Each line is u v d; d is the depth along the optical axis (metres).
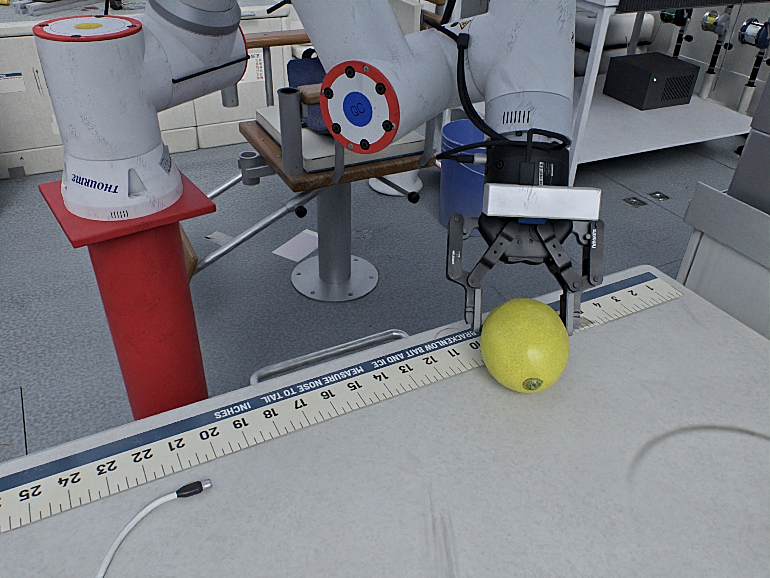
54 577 0.404
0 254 2.262
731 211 0.700
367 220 2.557
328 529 0.439
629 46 3.586
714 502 0.468
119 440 0.496
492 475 0.481
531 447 0.505
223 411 0.525
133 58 0.731
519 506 0.459
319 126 1.784
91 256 0.862
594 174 2.999
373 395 0.546
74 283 2.131
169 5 0.771
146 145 0.786
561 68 0.556
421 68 0.560
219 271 2.219
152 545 0.425
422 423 0.523
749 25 3.190
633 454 0.503
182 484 0.466
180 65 0.793
